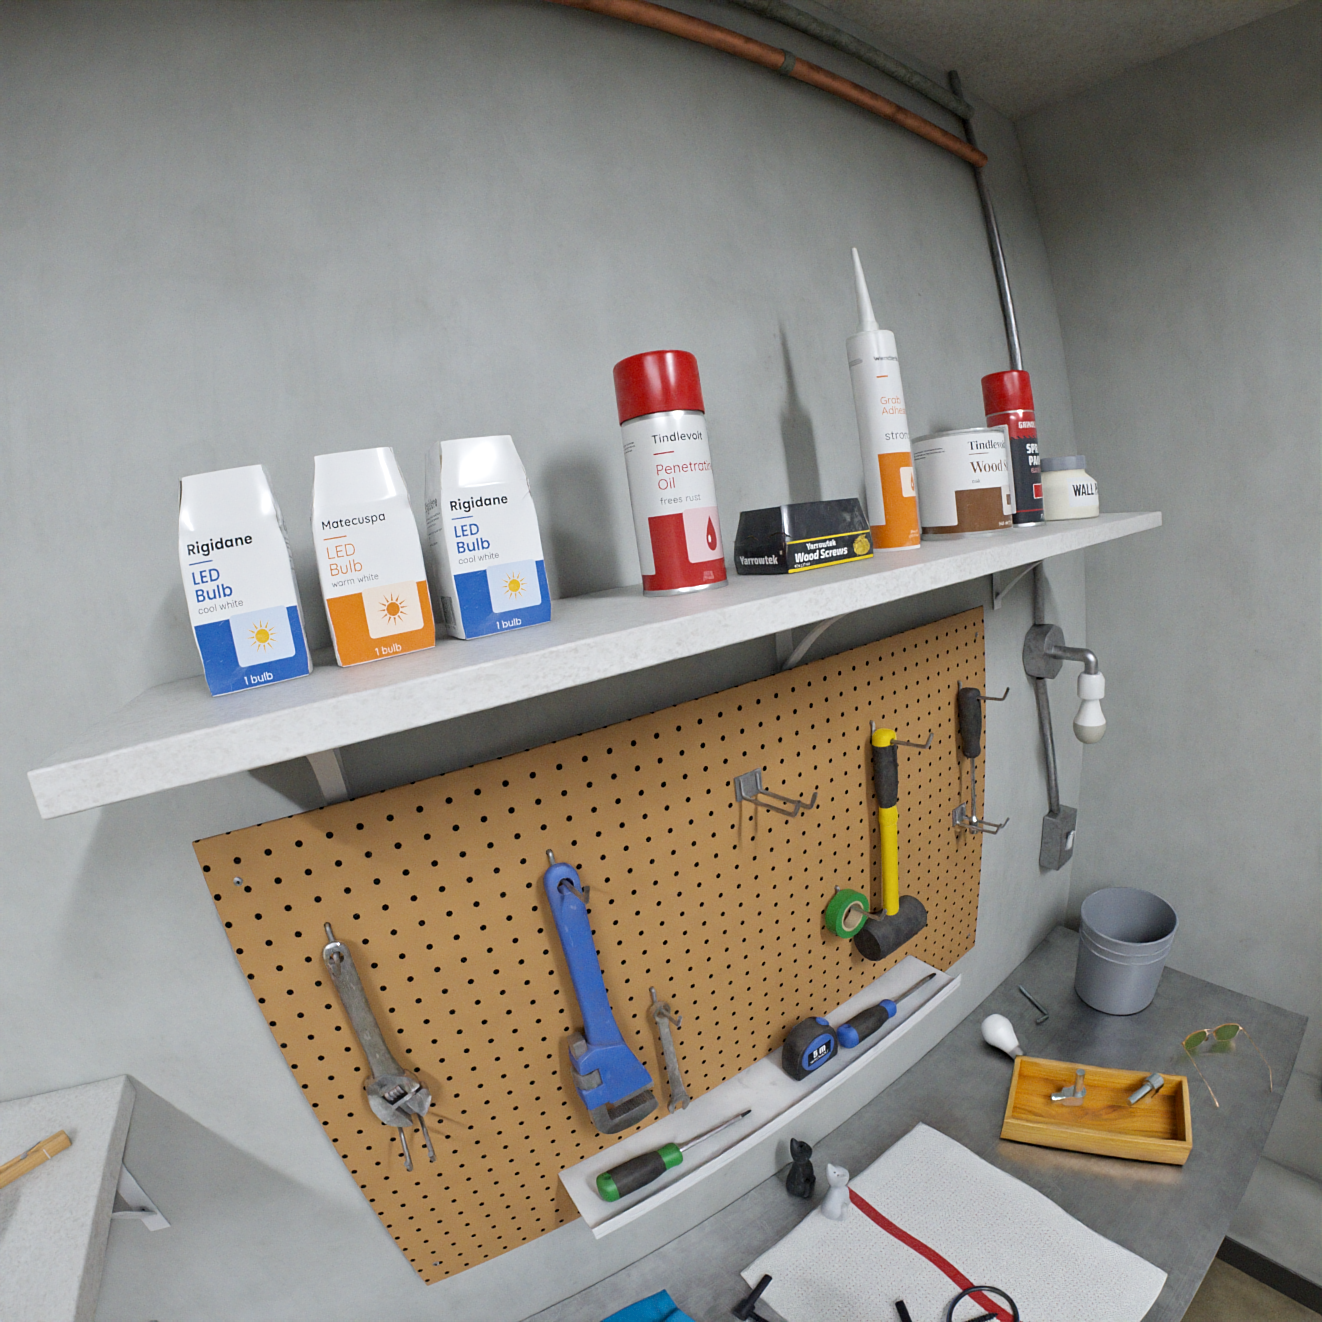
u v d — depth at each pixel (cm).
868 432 56.5
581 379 54.6
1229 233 69.8
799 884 71.3
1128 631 105.7
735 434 63.8
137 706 30.4
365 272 43.9
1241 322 73.4
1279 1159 75.5
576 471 55.2
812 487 69.9
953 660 83.4
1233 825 90.4
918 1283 57.0
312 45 37.8
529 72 48.1
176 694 32.7
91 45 28.3
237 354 39.9
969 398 85.9
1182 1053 78.5
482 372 50.0
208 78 34.2
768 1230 70.7
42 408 32.7
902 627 80.3
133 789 20.7
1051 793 109.4
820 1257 64.5
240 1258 41.6
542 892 54.3
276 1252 43.6
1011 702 98.4
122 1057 37.5
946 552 49.8
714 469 62.8
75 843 36.2
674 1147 57.8
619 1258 66.8
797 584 40.9
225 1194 41.4
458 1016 50.9
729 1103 65.3
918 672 79.2
